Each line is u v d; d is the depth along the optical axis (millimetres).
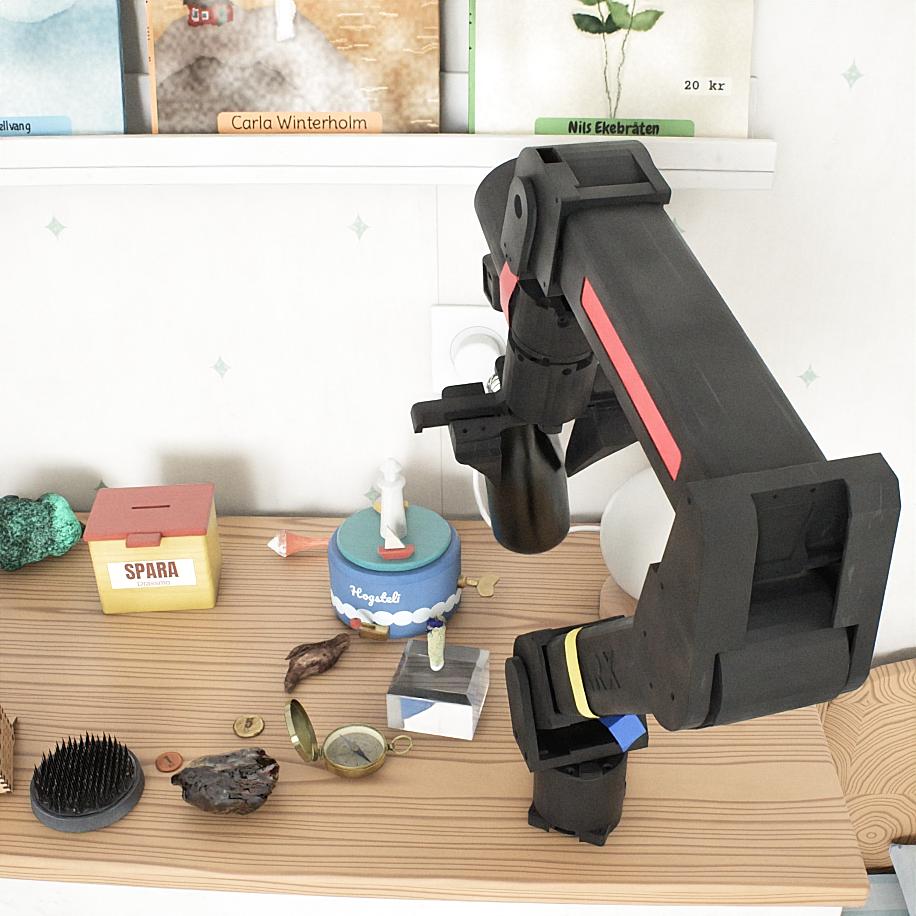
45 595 977
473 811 766
